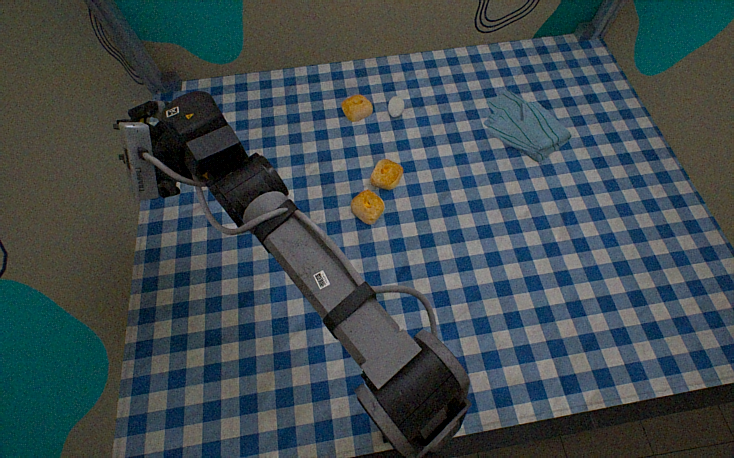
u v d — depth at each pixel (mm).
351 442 657
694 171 874
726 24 757
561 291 772
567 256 805
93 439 613
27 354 518
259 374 705
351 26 964
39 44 629
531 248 813
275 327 742
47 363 548
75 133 683
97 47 790
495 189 877
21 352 510
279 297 768
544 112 955
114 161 788
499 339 731
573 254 807
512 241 820
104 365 665
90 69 755
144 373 706
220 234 829
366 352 306
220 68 1011
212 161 409
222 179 403
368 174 895
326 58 1039
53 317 571
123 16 841
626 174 893
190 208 857
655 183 883
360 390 304
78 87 710
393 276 787
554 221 841
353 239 823
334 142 936
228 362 714
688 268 793
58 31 679
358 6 918
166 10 850
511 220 842
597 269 792
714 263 797
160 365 712
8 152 537
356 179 889
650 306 758
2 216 513
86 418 605
